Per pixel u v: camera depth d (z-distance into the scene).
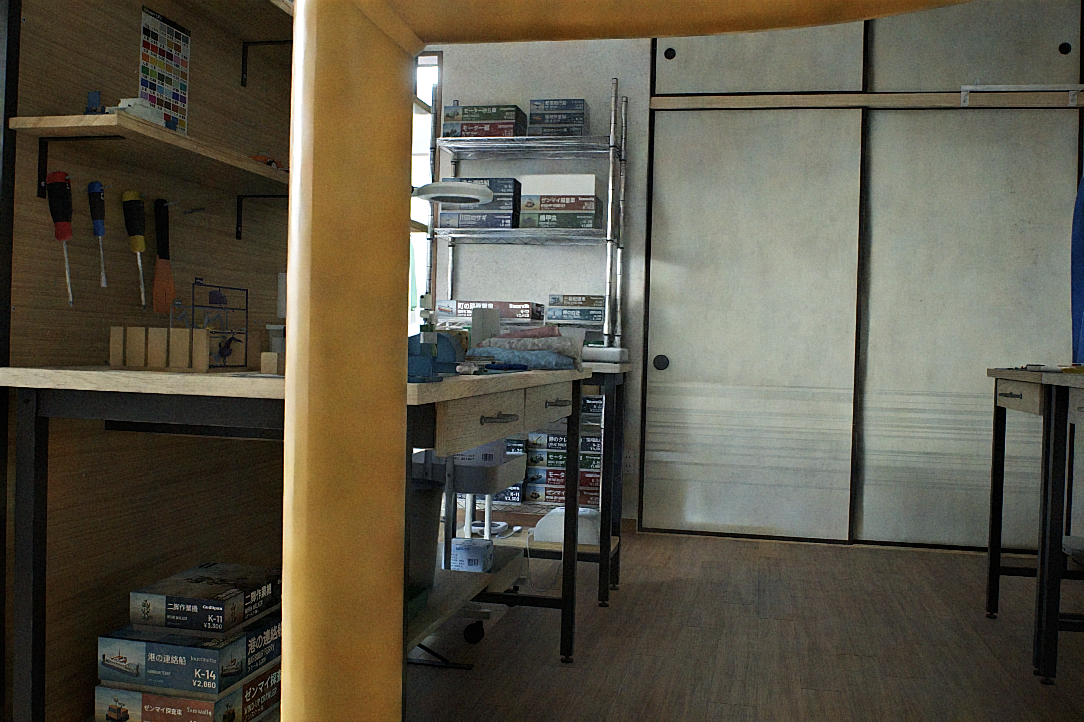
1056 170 3.952
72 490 1.532
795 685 2.360
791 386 4.139
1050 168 3.956
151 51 1.692
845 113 4.090
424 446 1.421
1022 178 3.978
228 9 1.788
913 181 4.064
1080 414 2.178
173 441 1.799
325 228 0.637
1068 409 2.266
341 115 0.635
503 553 3.009
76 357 1.533
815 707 2.215
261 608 1.552
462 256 4.400
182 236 1.807
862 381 4.108
